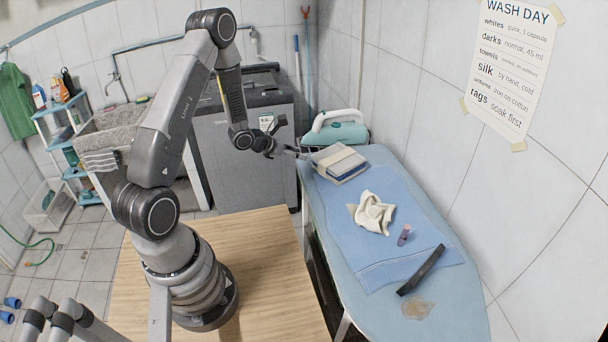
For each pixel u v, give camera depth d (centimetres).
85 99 158.1
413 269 56.7
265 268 67.0
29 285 113.7
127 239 73.3
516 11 34.2
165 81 39.8
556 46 27.9
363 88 120.1
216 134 137.6
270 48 177.1
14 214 136.0
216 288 50.1
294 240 74.8
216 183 156.4
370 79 110.9
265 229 78.5
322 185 84.1
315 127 102.5
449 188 69.0
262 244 73.8
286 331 52.2
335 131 103.5
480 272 55.7
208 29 41.2
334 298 87.6
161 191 36.8
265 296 60.0
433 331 43.2
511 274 44.5
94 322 17.3
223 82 52.8
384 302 50.8
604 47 18.3
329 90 173.9
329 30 151.1
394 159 94.9
